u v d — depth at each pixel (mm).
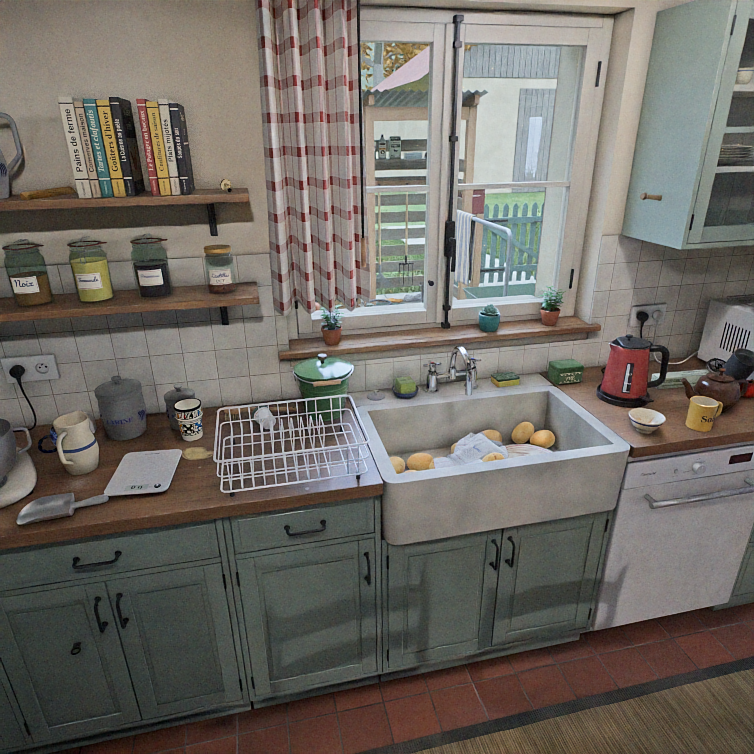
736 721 1837
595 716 1858
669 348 2359
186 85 1607
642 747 1763
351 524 1626
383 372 2101
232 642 1702
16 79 1513
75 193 1620
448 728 1831
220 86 1626
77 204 1479
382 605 1783
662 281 2221
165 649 1657
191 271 1803
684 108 1744
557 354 2245
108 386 1752
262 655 1751
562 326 2194
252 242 1818
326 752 1764
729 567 2084
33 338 1775
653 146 1891
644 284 2207
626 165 2003
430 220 2023
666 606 2091
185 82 1603
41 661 1574
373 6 1728
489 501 1657
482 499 1647
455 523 1663
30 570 1451
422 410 2010
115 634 1593
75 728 1697
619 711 1873
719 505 1935
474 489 1624
